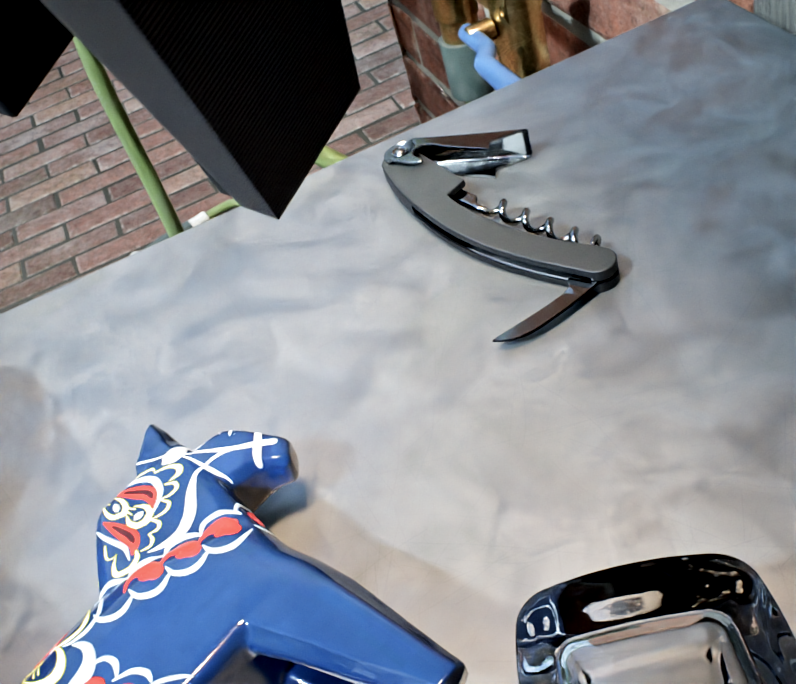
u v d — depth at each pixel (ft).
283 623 0.741
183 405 1.109
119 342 1.216
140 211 6.906
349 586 0.756
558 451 0.935
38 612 0.956
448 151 1.285
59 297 1.314
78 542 1.006
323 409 1.050
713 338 0.984
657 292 1.047
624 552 0.844
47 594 0.969
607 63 1.377
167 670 0.738
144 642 0.760
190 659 0.739
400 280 1.165
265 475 0.916
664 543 0.841
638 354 0.994
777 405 0.910
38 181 7.568
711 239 1.083
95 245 6.754
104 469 1.069
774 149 1.161
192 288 1.255
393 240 1.221
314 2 0.191
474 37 1.982
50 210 7.221
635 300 1.047
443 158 1.295
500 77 1.848
